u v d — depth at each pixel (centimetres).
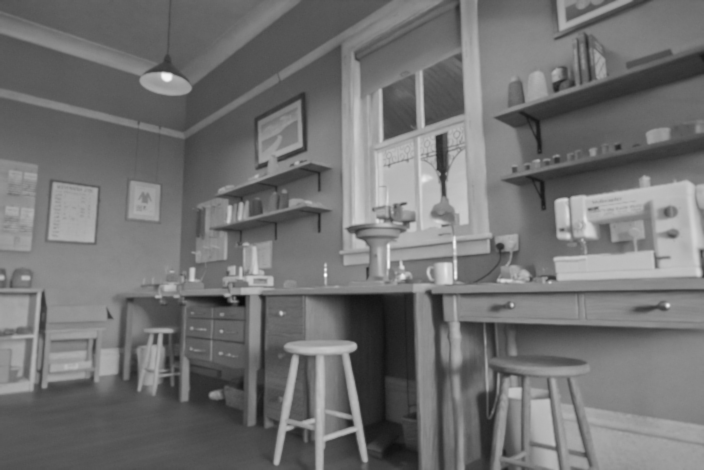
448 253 245.2
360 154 313.0
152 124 496.8
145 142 489.6
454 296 178.6
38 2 390.3
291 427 201.6
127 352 410.9
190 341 317.6
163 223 493.1
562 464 136.5
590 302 143.1
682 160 173.8
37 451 217.2
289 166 333.1
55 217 424.5
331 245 317.8
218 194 404.3
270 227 375.6
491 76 237.3
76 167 442.0
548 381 144.9
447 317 179.9
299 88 363.0
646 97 184.5
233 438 233.9
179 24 423.8
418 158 282.7
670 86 178.8
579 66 188.9
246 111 421.9
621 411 181.1
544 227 210.0
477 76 241.3
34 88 425.4
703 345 164.2
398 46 294.4
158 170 495.8
